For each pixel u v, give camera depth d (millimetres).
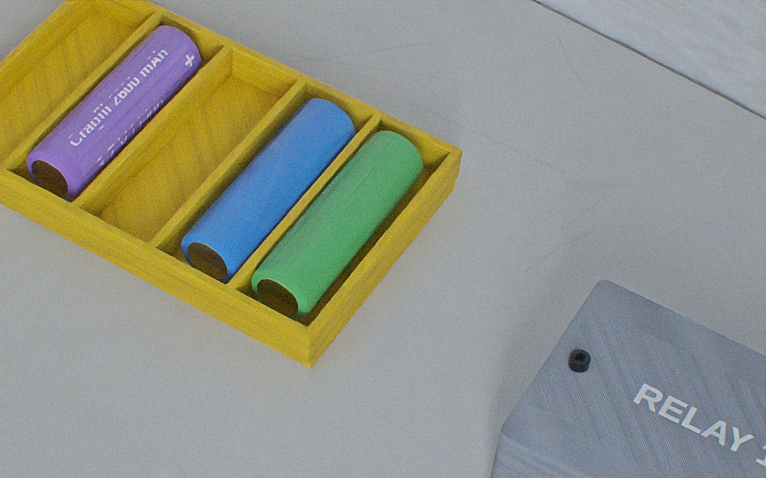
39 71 594
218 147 578
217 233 533
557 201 578
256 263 536
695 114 605
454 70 610
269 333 529
